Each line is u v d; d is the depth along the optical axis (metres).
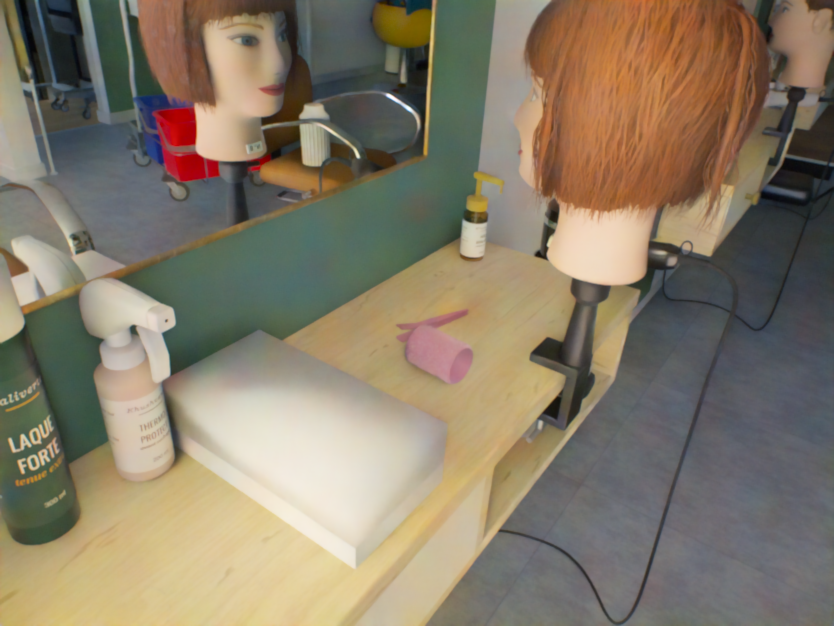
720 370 2.249
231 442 0.550
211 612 0.474
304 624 0.470
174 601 0.480
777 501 1.731
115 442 0.556
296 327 0.802
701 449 1.892
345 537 0.501
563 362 0.750
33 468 0.480
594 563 1.528
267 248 0.713
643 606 1.437
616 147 0.537
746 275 2.909
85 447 0.604
